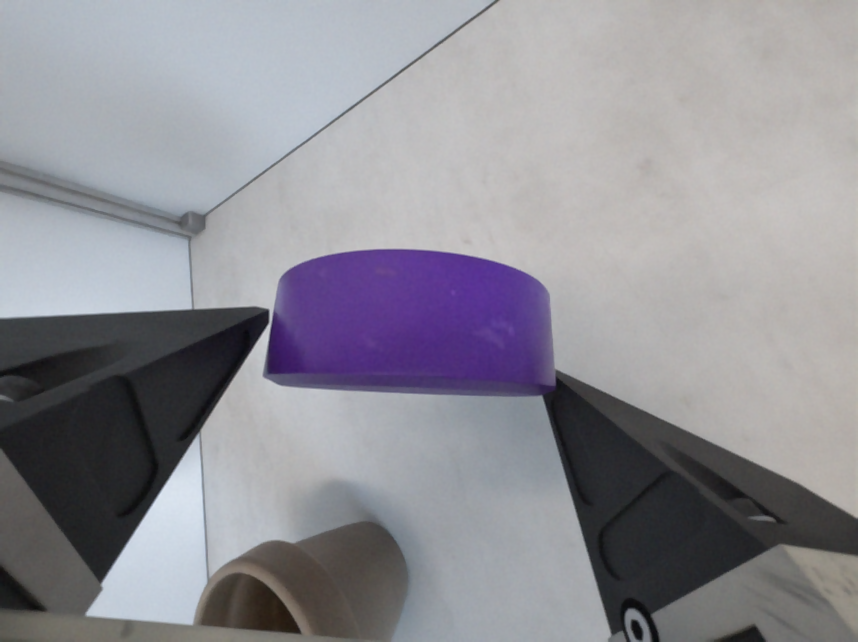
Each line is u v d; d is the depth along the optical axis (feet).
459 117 0.789
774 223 0.504
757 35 0.534
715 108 0.551
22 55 0.685
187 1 0.653
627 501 0.204
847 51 0.483
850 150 0.472
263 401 1.044
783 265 0.495
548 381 0.236
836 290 0.466
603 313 0.604
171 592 1.009
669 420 0.544
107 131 0.885
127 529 0.171
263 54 0.777
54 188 0.995
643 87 0.606
